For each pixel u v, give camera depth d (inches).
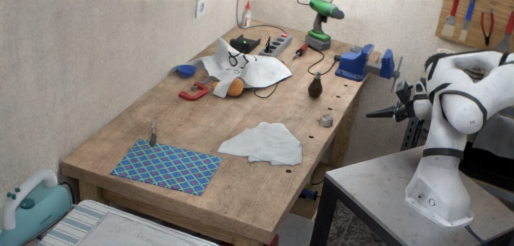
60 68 63.48
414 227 65.46
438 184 66.00
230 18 106.97
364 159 124.44
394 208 67.72
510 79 58.72
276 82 91.95
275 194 69.17
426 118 76.74
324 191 72.96
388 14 104.90
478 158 110.01
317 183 116.11
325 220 75.00
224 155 74.13
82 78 68.51
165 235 62.33
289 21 112.45
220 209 65.76
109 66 73.44
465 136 64.41
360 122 119.84
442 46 104.75
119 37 73.16
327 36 103.48
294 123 82.55
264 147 76.04
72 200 68.61
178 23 87.70
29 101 60.16
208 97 85.41
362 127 120.33
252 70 89.80
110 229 61.95
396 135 118.64
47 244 59.12
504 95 59.12
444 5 99.09
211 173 70.55
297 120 83.33
